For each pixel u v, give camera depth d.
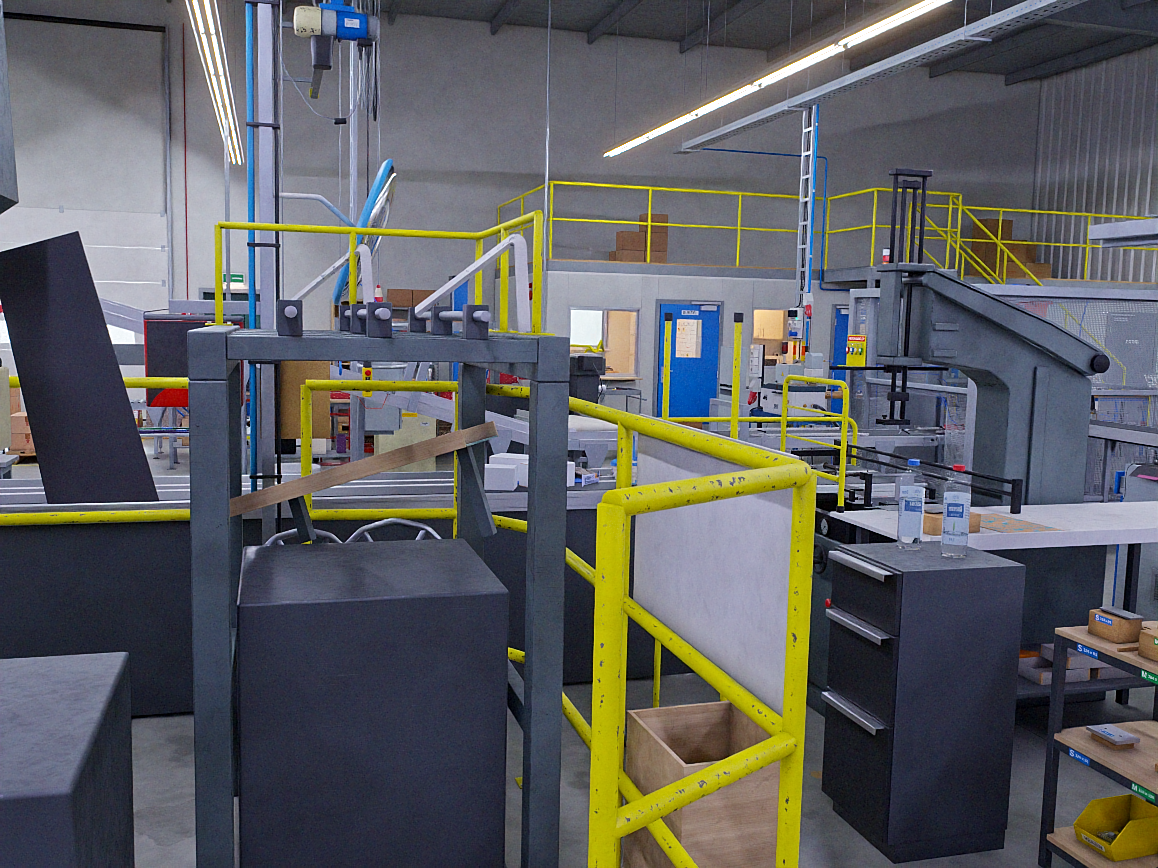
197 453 2.548
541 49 17.823
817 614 4.804
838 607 3.658
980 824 3.493
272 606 2.785
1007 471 4.898
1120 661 3.098
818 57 8.805
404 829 2.953
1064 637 3.316
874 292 9.495
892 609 3.330
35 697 2.145
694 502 1.640
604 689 1.534
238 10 16.452
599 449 7.794
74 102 15.961
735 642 2.230
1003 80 20.350
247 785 2.819
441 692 2.939
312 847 2.886
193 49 16.336
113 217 16.217
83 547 4.343
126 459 2.421
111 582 4.388
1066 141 19.941
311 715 2.846
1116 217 17.146
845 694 3.607
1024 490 4.936
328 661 2.842
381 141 17.265
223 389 2.548
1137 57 18.329
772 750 1.862
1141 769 3.097
